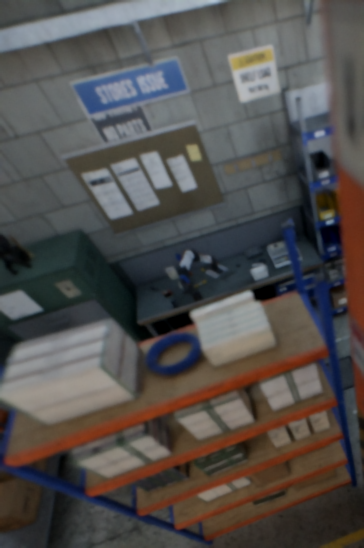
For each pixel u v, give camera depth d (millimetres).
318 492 2502
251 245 3094
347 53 481
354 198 663
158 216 2648
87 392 1103
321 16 2104
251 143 2495
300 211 3021
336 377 1377
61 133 2110
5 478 2551
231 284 2855
